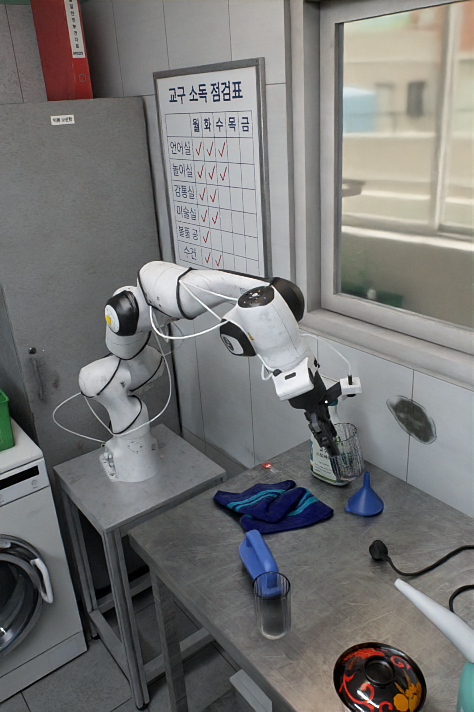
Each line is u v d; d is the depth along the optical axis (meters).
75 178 1.775
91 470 1.843
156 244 2.008
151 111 1.850
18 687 1.952
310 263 1.525
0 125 1.608
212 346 1.969
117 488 1.748
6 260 1.720
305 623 1.064
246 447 1.984
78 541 1.980
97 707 1.906
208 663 2.030
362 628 1.047
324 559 1.207
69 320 1.894
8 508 1.741
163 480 1.771
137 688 1.840
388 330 1.421
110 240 1.901
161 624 1.431
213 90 1.558
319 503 1.343
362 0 1.221
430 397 1.293
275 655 1.007
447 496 1.337
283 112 1.397
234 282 1.229
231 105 1.519
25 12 1.959
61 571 1.922
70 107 1.707
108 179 1.839
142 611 2.255
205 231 1.781
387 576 1.154
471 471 1.263
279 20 1.324
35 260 1.772
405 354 1.340
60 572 1.921
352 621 1.062
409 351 1.328
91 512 1.652
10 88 1.997
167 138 1.798
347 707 0.845
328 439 1.084
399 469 1.435
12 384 1.996
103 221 1.868
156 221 2.025
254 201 1.557
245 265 1.670
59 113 1.693
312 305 1.574
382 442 1.454
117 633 2.169
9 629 1.835
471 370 1.213
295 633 1.046
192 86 1.624
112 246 1.912
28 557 1.779
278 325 1.016
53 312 1.853
